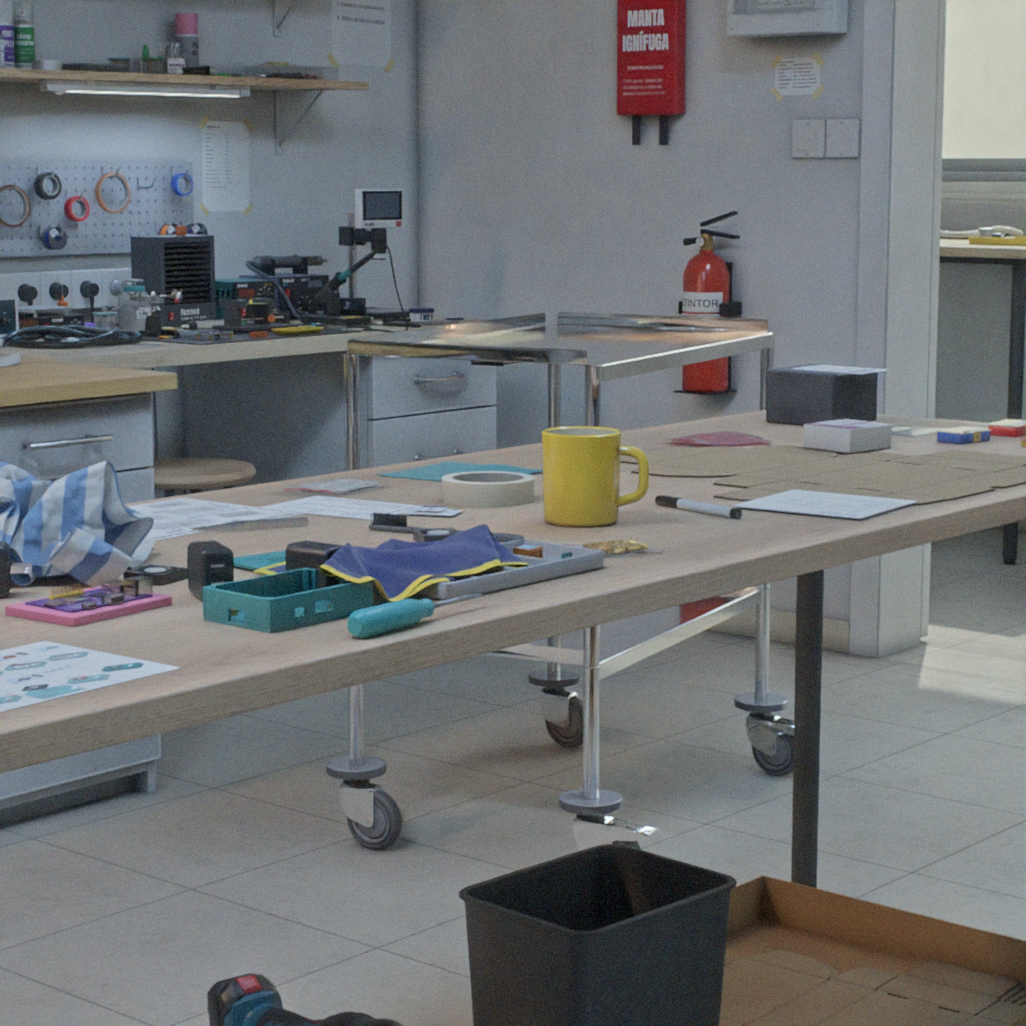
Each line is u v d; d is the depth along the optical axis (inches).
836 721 176.57
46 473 146.07
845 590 200.64
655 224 209.66
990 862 141.03
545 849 143.73
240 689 62.44
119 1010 116.48
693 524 88.54
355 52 220.25
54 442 144.22
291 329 184.76
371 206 204.51
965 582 234.87
